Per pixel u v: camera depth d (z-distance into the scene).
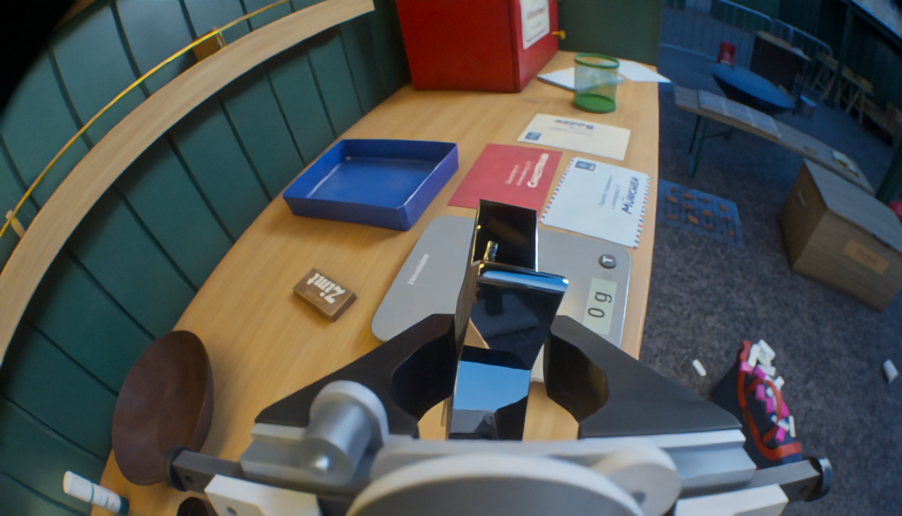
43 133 0.112
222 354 0.364
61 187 0.147
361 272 0.401
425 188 0.422
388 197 0.463
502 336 0.124
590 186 0.444
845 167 1.260
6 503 0.108
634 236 0.392
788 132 1.440
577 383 0.123
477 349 0.128
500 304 0.114
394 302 0.350
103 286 0.275
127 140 0.204
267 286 0.410
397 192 0.467
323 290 0.378
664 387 0.095
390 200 0.459
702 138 1.648
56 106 0.112
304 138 0.528
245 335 0.374
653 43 0.682
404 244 0.416
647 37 0.674
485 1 0.464
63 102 0.119
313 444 0.062
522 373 0.135
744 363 0.979
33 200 0.137
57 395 0.221
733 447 0.074
